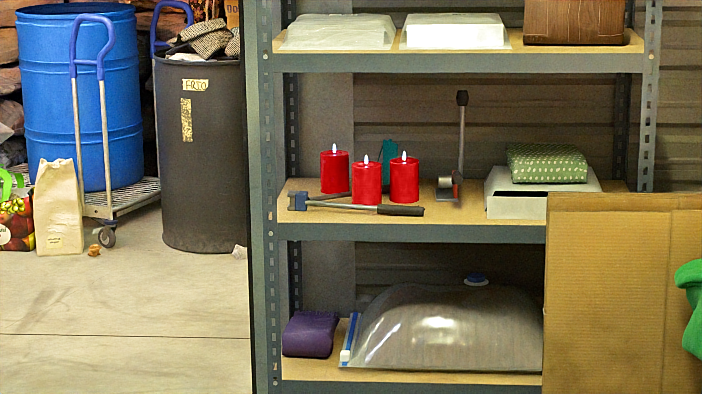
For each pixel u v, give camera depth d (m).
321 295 3.433
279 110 3.306
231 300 5.039
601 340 2.662
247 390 4.168
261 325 3.476
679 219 2.575
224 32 5.494
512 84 3.240
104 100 5.555
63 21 5.757
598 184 2.995
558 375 2.691
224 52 5.466
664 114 3.227
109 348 4.549
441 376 3.013
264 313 3.466
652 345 2.656
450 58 2.769
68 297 5.098
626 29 3.122
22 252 5.708
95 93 5.867
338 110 3.293
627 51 2.755
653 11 2.705
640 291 2.625
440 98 3.263
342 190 3.140
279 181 3.357
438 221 2.891
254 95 3.305
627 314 2.641
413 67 2.781
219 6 6.202
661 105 3.220
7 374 4.325
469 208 2.998
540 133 3.285
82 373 4.325
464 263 3.375
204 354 4.482
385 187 3.118
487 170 3.302
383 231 2.887
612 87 3.220
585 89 3.226
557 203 2.623
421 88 3.260
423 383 2.979
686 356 2.657
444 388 2.978
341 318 3.408
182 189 5.602
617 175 3.278
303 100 3.293
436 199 3.055
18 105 6.648
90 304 5.013
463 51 2.785
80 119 5.875
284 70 2.806
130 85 6.009
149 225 6.116
